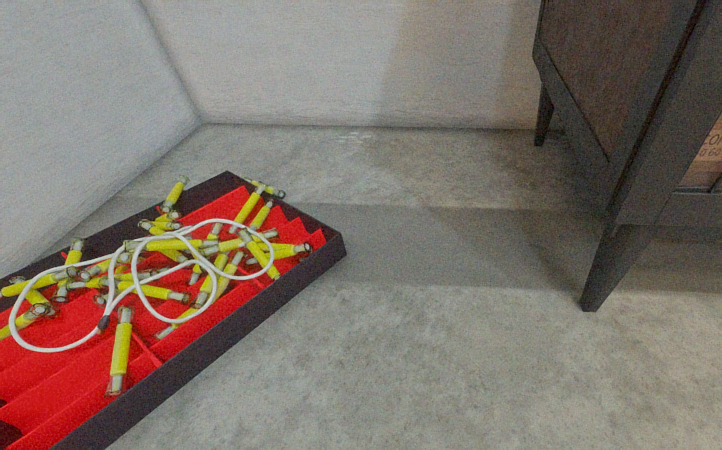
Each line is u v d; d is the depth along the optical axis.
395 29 0.870
